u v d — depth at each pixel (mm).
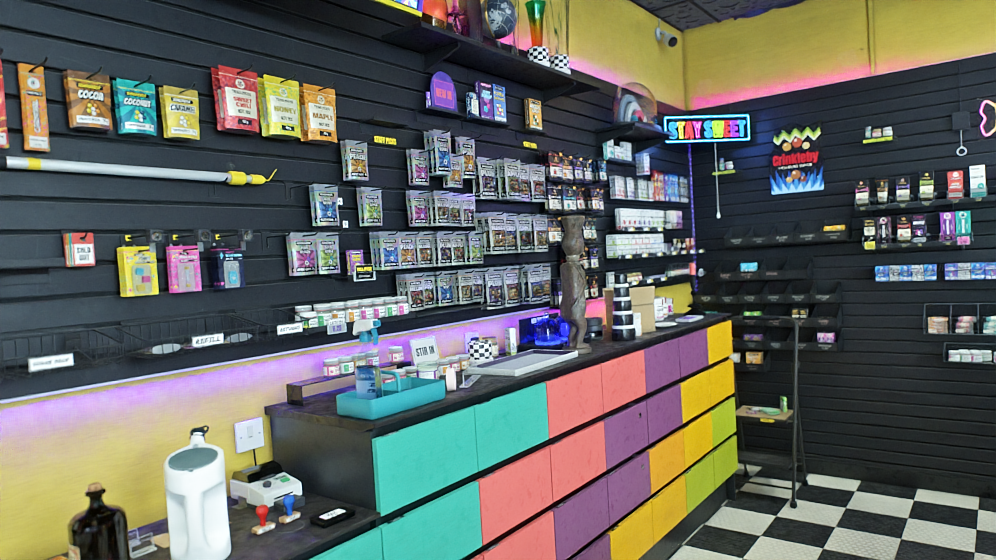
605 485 2633
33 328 1499
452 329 2663
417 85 2507
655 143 3907
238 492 1804
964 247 3743
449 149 2515
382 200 2352
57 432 1549
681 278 4500
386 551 1704
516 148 3038
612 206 3738
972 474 3805
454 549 1912
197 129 1763
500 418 2100
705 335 3547
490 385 2097
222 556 1450
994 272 3559
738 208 4496
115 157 1646
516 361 2525
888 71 3928
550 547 2309
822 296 4065
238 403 1915
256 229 1954
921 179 3708
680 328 3286
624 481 2763
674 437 3186
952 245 3777
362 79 2312
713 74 4558
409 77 2474
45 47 1531
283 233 2027
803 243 4260
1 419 1464
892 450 4030
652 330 3223
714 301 4491
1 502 1460
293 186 2033
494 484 2067
